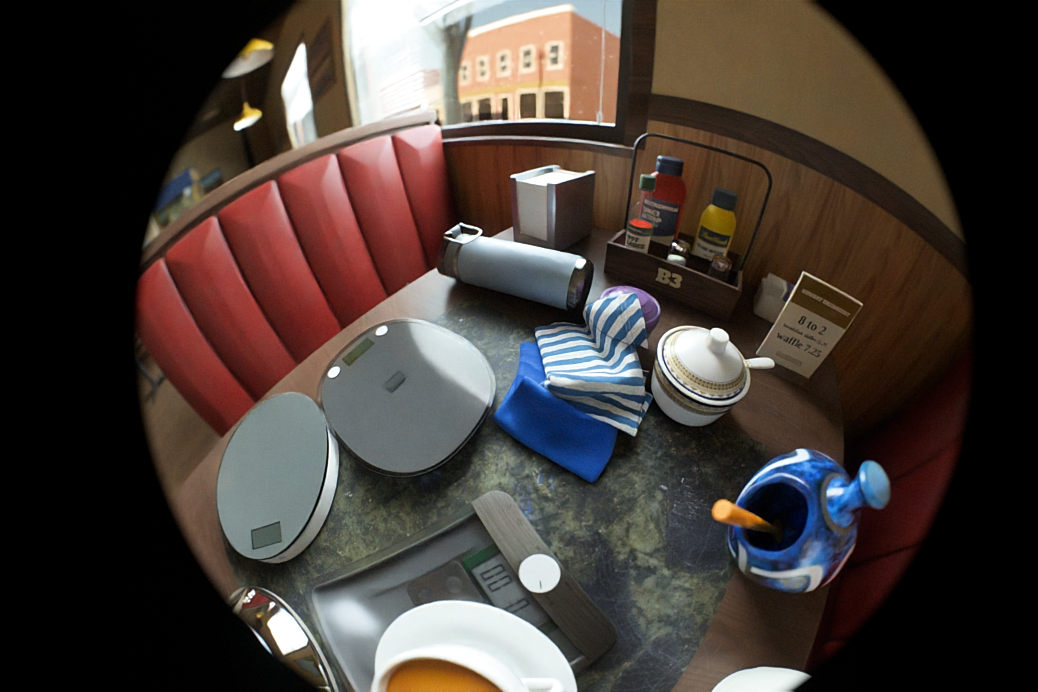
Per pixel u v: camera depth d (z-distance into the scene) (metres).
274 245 0.452
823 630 0.180
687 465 0.248
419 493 0.224
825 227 0.358
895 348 0.331
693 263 0.460
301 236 0.517
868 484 0.080
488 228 0.948
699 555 0.182
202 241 0.273
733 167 0.420
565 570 0.170
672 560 0.182
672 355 0.263
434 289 0.461
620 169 0.568
